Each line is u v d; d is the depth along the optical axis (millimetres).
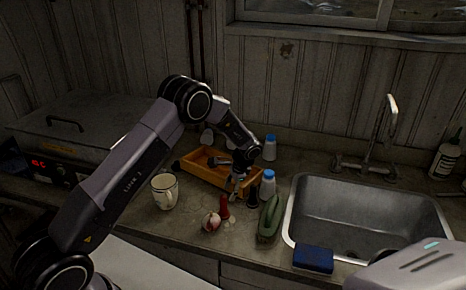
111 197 471
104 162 499
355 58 1096
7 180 1141
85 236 458
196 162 1218
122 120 1036
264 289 947
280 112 1305
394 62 1061
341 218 1221
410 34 1087
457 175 1172
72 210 459
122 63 1421
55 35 1453
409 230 1141
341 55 1106
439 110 1096
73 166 966
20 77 1292
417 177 1162
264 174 1011
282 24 1202
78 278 459
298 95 1238
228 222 968
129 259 878
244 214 997
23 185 1116
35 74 1389
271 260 849
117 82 1496
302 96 1236
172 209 1016
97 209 456
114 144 906
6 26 1237
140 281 818
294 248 848
